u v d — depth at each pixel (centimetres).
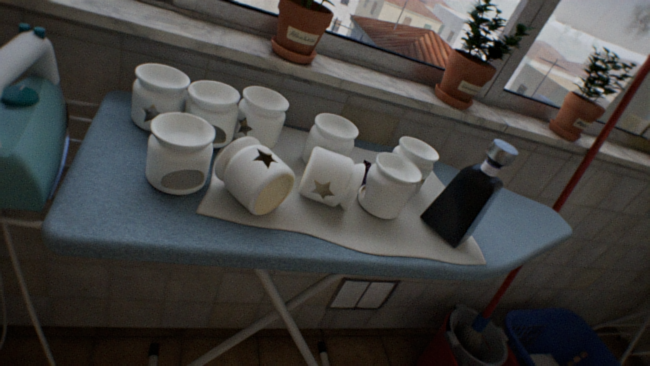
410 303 146.6
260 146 51.2
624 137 123.9
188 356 118.9
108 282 104.3
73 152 78.0
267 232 50.6
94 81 70.1
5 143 38.8
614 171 121.8
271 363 126.8
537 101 107.0
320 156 55.4
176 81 60.0
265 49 72.6
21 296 100.7
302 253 49.9
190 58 71.3
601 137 101.3
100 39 65.8
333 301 133.3
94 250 40.6
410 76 91.8
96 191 45.7
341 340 143.4
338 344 141.6
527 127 97.2
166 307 116.6
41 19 61.9
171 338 121.4
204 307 120.6
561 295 172.3
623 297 191.1
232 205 52.2
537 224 81.3
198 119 50.9
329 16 68.5
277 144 68.9
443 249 61.6
